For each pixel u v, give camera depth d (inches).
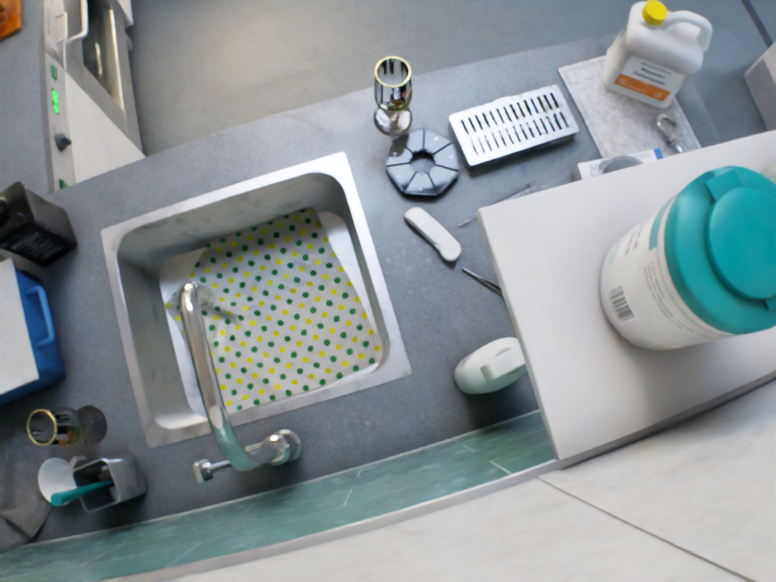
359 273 46.05
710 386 18.09
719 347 18.31
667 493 11.44
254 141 40.58
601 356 18.31
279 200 42.75
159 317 44.02
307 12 82.72
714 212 12.59
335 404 37.51
